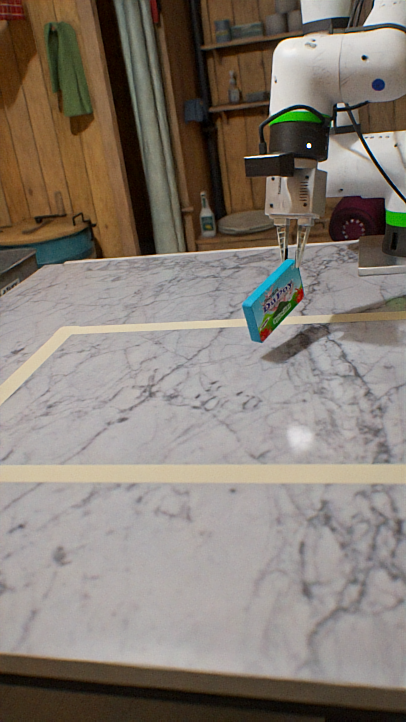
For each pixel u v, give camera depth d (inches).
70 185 117.80
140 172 167.27
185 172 142.94
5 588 27.80
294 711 23.19
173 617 25.09
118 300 60.22
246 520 29.67
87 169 115.83
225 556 27.74
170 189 138.39
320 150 43.76
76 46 106.81
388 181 52.80
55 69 106.33
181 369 45.02
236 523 29.58
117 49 156.11
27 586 27.72
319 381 40.73
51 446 37.99
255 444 35.25
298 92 42.85
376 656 22.31
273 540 28.23
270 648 23.20
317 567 26.44
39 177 118.51
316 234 141.95
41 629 25.45
